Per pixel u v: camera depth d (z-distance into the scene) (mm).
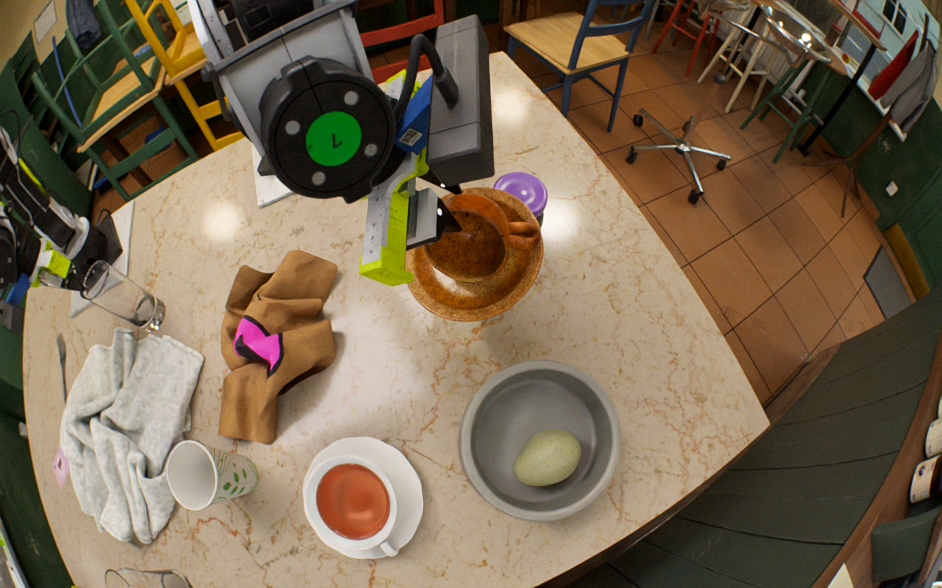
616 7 2395
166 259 540
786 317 1341
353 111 150
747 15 1430
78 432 320
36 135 897
